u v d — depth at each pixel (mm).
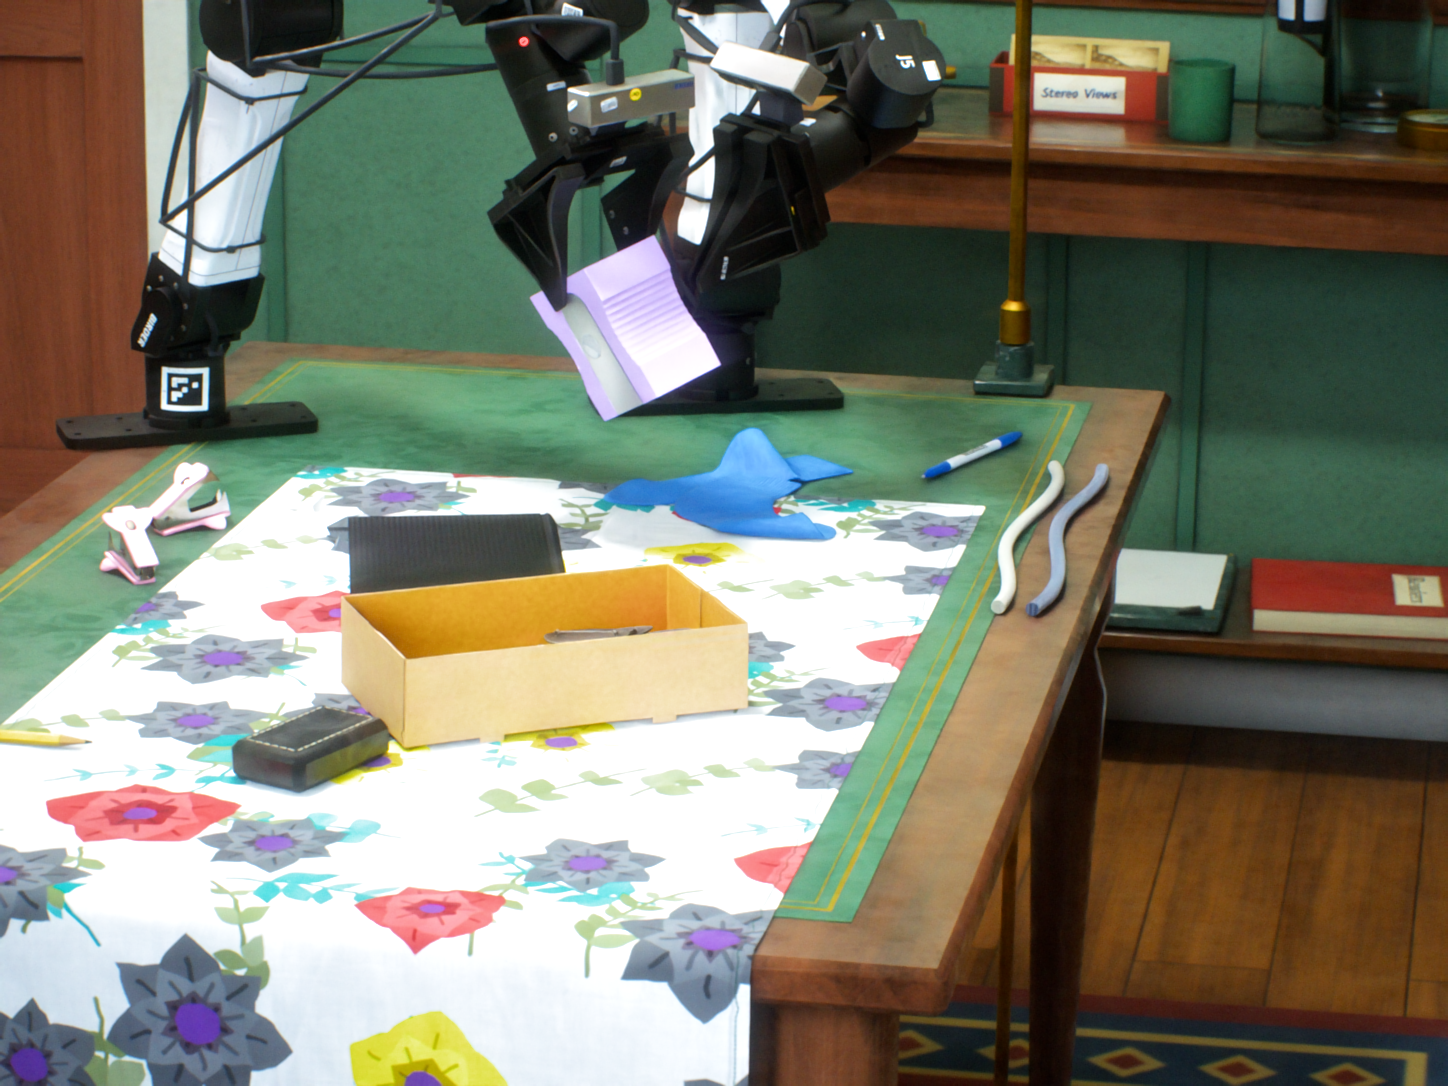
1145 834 4270
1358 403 4492
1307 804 4366
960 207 4175
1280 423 4517
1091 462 2988
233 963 2070
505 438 3037
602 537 2766
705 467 2959
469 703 2325
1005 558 2696
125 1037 2098
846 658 2502
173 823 2193
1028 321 3190
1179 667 4617
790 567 2700
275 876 2116
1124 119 4251
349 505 2843
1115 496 2893
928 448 3020
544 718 2345
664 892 2100
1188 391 4521
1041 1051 3323
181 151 4665
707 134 3040
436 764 2297
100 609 2591
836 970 2010
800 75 2667
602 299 2642
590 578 2483
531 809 2224
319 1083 2081
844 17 2785
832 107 2762
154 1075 2101
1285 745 4563
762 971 2016
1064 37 4341
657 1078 2041
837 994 2011
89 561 2700
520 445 3017
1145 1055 3673
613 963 2028
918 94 2694
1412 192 4072
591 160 2660
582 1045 2043
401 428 3065
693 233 3063
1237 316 4489
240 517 2812
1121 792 4402
